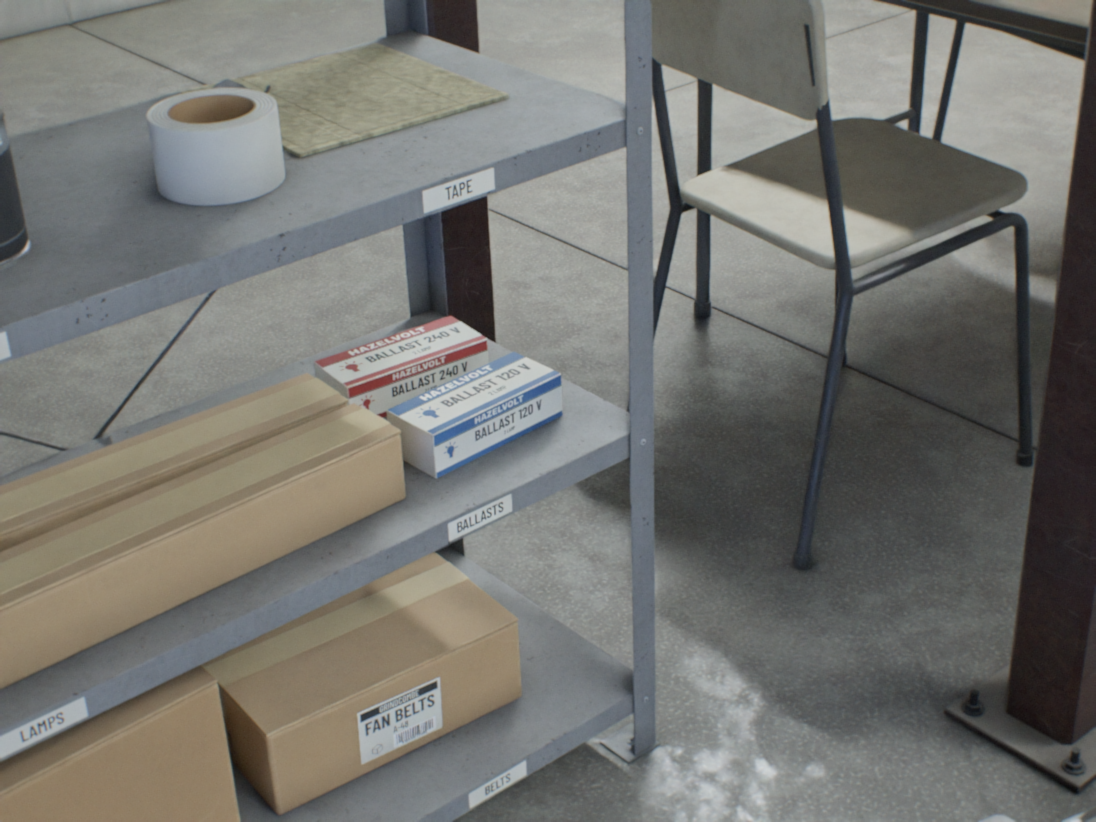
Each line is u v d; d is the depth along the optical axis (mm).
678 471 2720
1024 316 2563
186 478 1685
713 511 2613
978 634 2320
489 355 2077
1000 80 4324
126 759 1669
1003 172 2510
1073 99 4180
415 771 1970
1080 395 1892
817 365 3017
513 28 4876
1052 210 3584
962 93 4248
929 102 4199
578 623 2375
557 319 3217
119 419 2938
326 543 1727
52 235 1507
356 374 1928
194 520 1616
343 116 1742
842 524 2569
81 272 1434
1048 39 2399
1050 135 3970
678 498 2650
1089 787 2049
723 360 3047
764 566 2480
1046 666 2074
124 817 1694
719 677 2259
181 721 1701
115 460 1719
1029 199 3640
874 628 2340
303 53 4741
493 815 2044
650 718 2118
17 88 4562
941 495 2629
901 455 2738
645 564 1999
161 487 1672
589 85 4409
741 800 2051
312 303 3318
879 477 2682
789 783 2074
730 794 2061
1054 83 4289
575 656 2148
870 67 4452
